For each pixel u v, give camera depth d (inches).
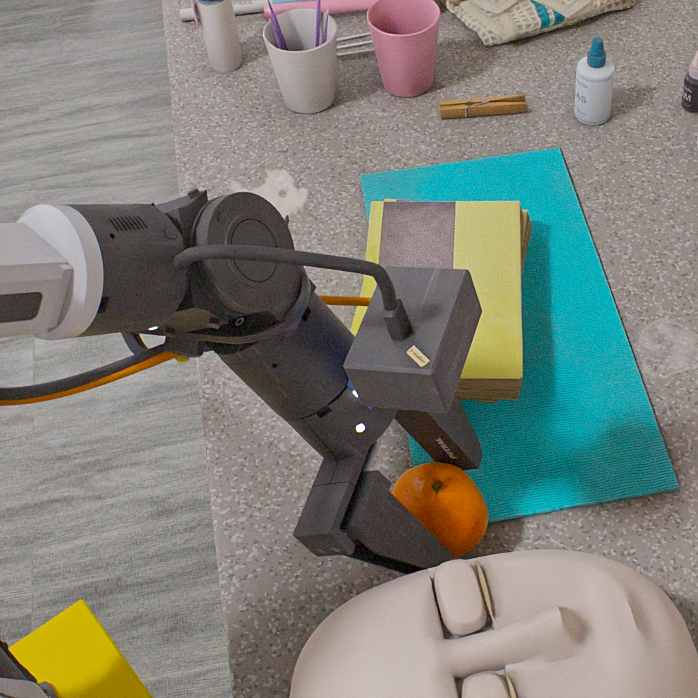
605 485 29.15
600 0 41.61
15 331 18.75
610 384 31.21
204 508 64.77
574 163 37.14
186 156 37.77
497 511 28.73
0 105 88.51
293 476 29.67
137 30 94.38
